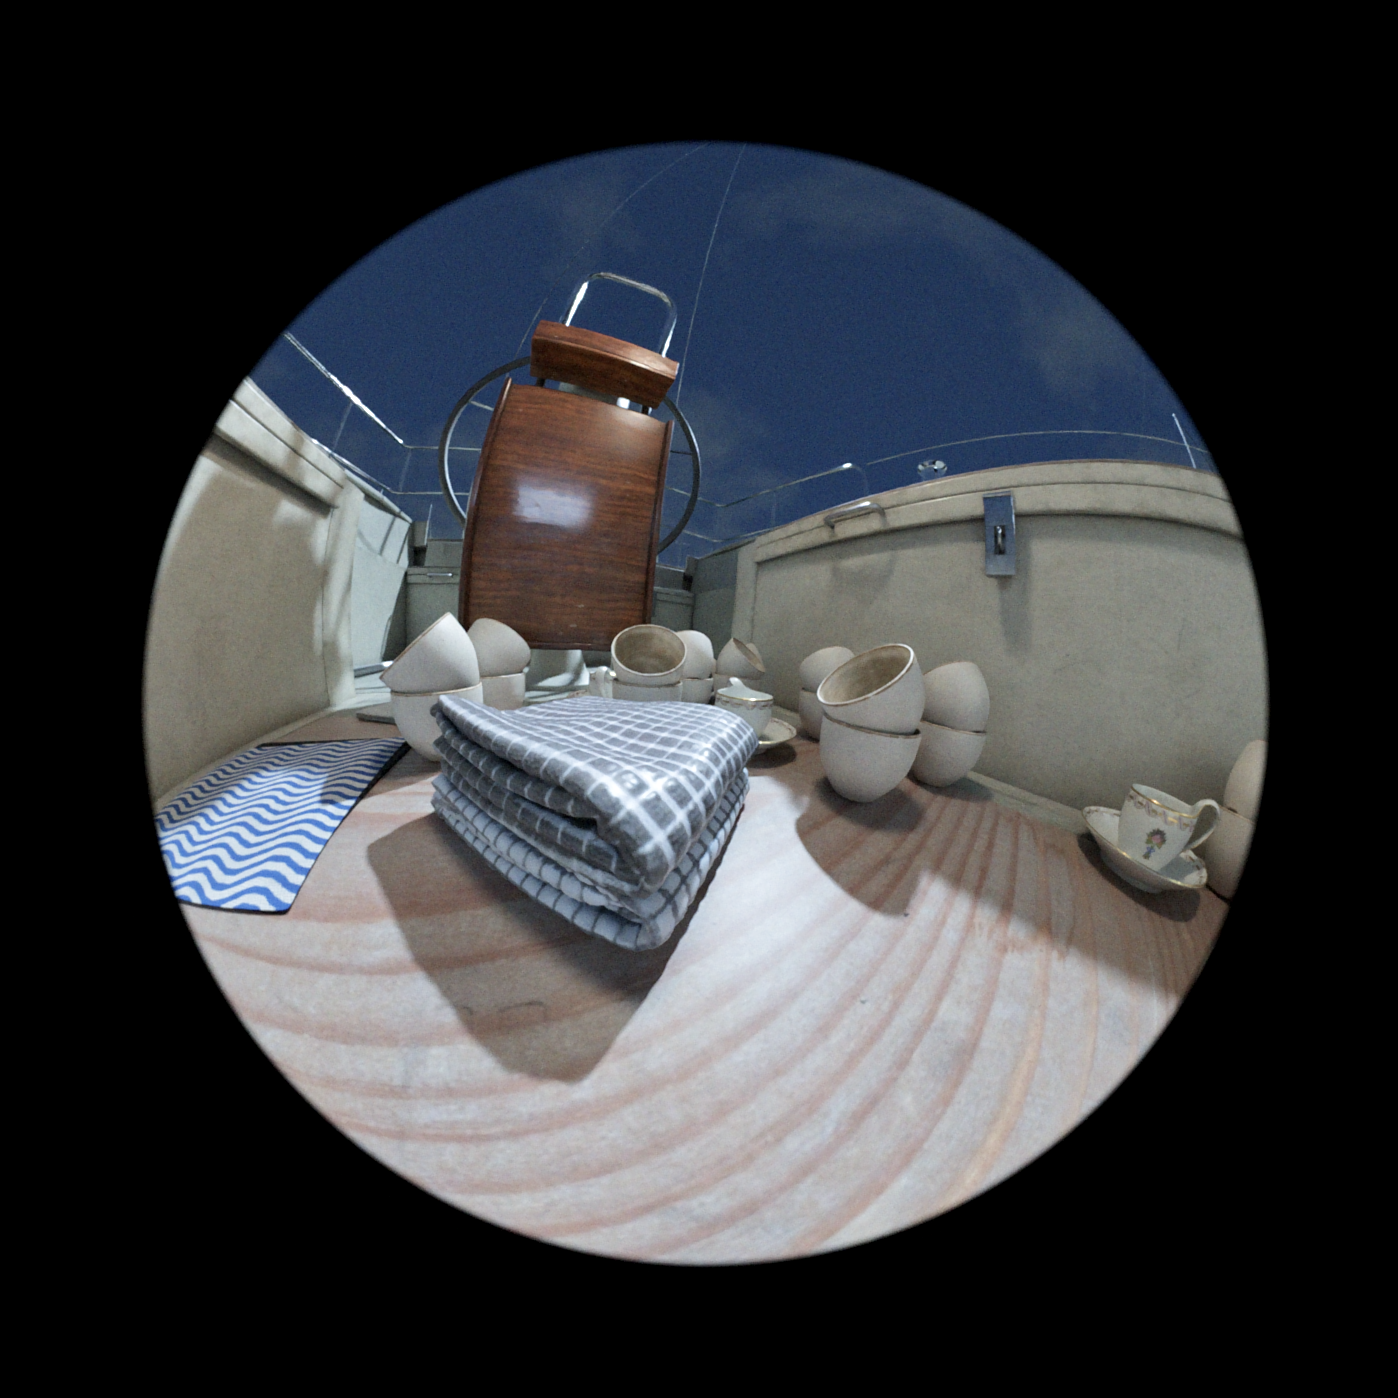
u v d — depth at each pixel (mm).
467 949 60
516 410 294
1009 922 70
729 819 137
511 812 82
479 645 238
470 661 188
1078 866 83
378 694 349
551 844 78
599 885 70
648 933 68
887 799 204
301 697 176
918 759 227
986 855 121
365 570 467
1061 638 171
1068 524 135
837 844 149
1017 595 210
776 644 595
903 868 124
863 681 231
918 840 147
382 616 600
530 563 400
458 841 110
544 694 493
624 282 241
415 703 148
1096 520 104
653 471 460
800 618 531
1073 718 163
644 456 442
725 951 83
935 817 173
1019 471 158
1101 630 128
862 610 410
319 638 208
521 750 81
